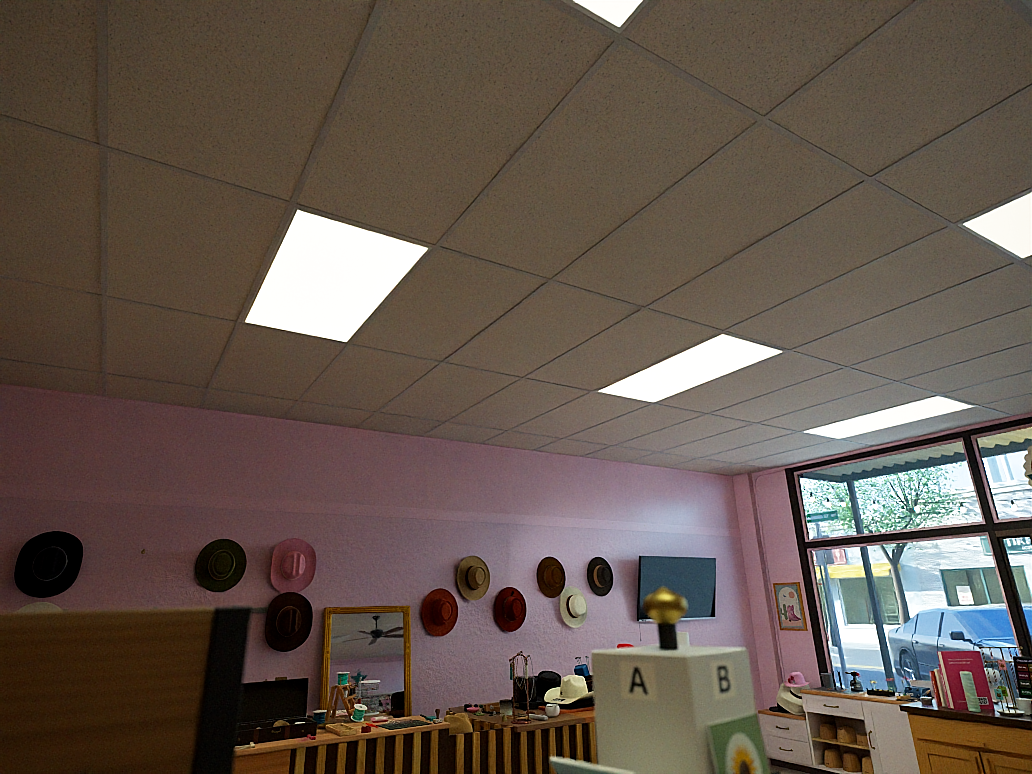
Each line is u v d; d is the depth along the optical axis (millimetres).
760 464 7212
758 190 2415
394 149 2156
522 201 2445
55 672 498
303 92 1915
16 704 482
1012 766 3668
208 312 3289
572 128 2080
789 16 1707
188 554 4485
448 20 1692
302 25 1699
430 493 5599
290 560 4719
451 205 2460
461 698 5219
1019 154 2263
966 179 2388
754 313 3440
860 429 5817
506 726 3577
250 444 4918
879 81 1928
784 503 7235
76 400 4400
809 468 7066
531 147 2161
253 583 4650
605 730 750
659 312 3390
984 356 4120
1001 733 3731
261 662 4530
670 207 2504
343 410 4938
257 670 4504
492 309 3323
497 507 5922
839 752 6211
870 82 1930
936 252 2882
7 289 3023
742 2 1663
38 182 2290
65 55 1780
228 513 4697
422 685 5082
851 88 1950
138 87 1888
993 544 5493
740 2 1663
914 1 1673
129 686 520
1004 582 5387
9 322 3356
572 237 2691
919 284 3169
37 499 4131
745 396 4822
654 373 4292
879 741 5535
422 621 5232
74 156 2165
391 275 2959
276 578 4714
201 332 3519
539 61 1824
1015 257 2936
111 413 4485
